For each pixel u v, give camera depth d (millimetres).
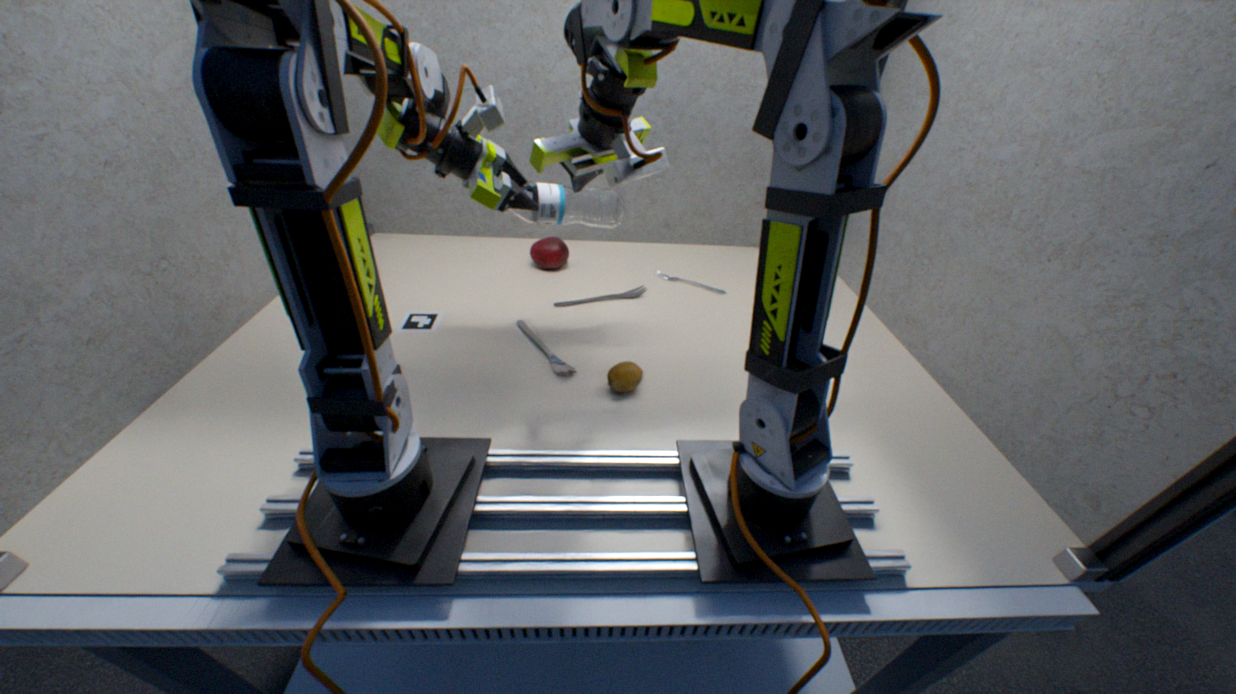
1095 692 1153
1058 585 482
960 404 704
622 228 1137
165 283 631
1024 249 603
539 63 911
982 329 667
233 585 432
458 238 1122
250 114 280
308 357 378
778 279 360
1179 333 437
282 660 1116
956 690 1144
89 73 526
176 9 633
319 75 297
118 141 562
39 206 481
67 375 512
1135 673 1193
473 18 860
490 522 503
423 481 469
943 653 659
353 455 410
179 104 644
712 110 976
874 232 350
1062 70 555
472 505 490
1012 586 479
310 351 381
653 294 946
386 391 398
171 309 641
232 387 652
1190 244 430
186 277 664
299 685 893
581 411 653
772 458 433
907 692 753
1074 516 531
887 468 598
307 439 583
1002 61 640
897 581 473
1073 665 1203
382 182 1045
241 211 765
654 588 454
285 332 767
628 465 560
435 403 649
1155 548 443
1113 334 495
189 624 405
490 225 1120
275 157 328
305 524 433
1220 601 1366
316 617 417
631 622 430
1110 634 1273
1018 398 607
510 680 922
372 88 486
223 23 286
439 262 1011
